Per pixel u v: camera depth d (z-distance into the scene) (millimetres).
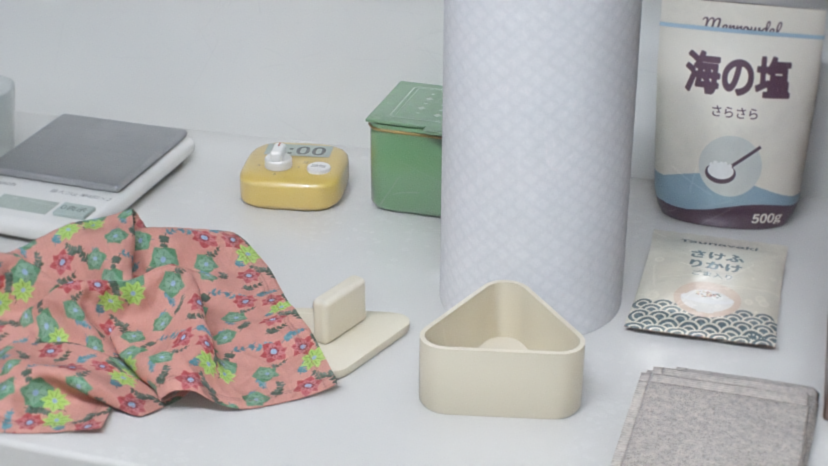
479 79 913
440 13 1192
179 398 912
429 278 1054
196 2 1245
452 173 963
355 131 1258
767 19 1071
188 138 1230
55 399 902
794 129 1093
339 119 1257
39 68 1313
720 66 1087
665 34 1093
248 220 1137
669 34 1092
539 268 953
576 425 889
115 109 1310
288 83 1255
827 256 1085
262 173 1151
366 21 1212
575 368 881
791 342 974
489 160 931
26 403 893
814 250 1093
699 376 911
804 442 841
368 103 1243
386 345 967
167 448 866
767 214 1115
